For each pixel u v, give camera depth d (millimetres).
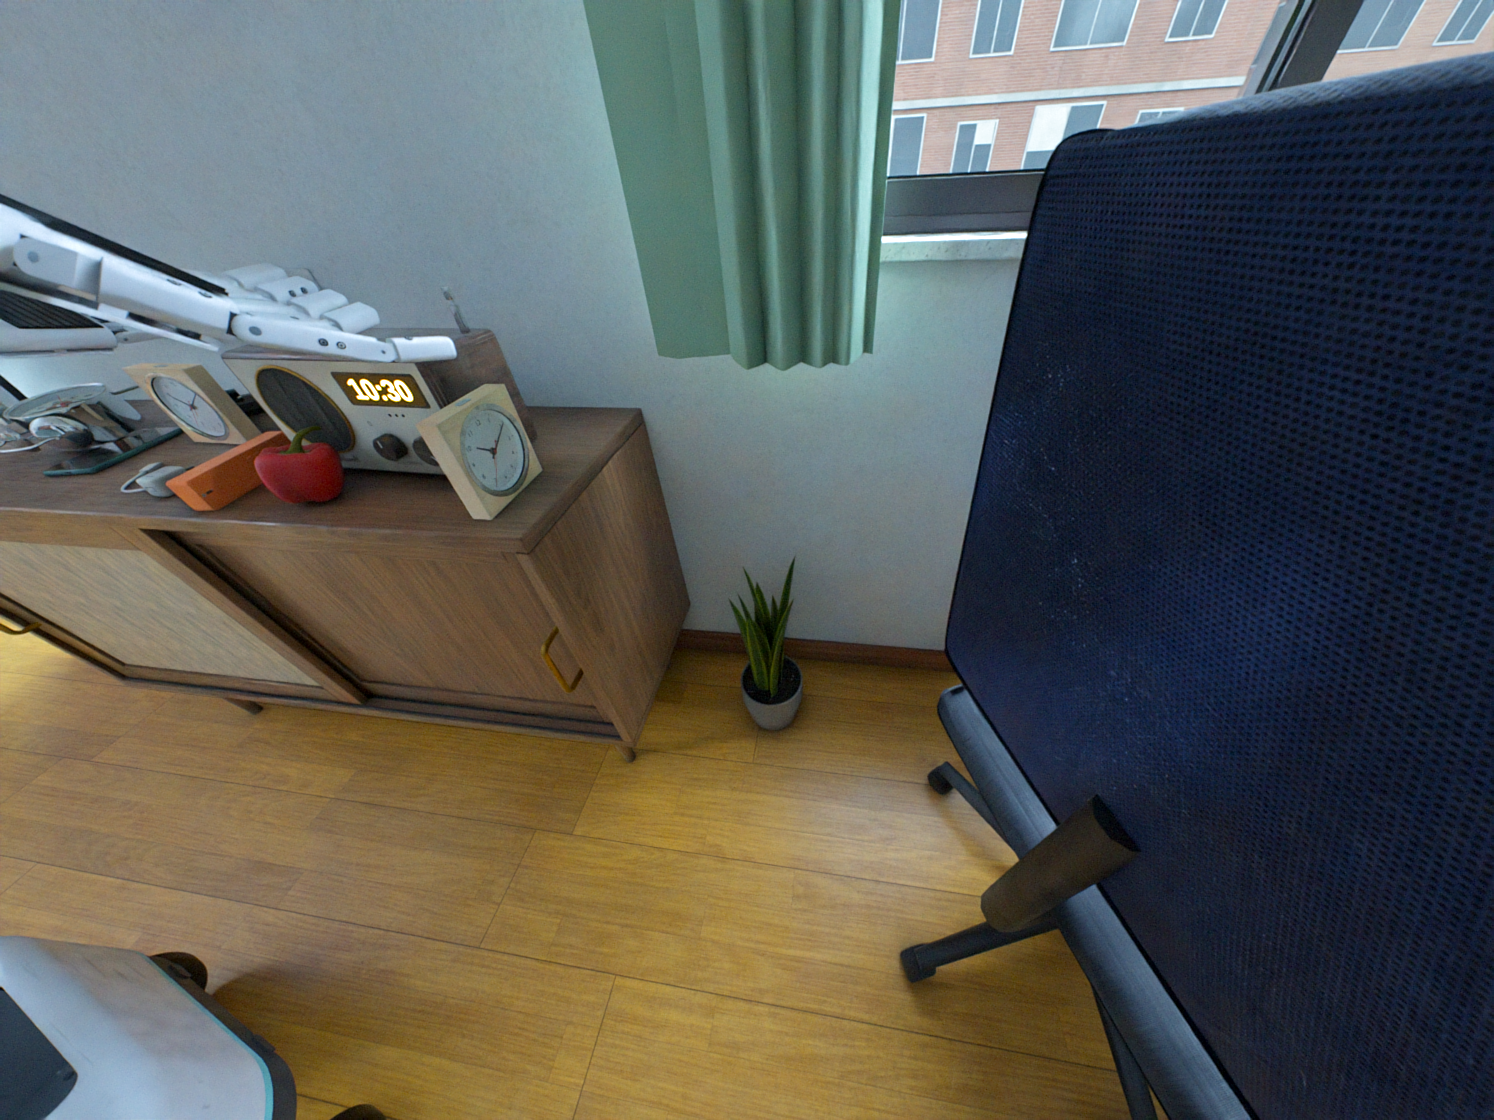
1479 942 126
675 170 464
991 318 628
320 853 904
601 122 546
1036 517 262
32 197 697
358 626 752
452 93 547
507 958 768
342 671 867
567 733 846
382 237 666
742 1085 650
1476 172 99
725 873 850
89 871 896
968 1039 676
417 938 794
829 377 714
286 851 909
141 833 947
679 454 849
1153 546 193
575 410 777
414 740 1084
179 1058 467
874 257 497
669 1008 714
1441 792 126
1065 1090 635
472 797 976
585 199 600
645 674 864
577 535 606
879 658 1170
